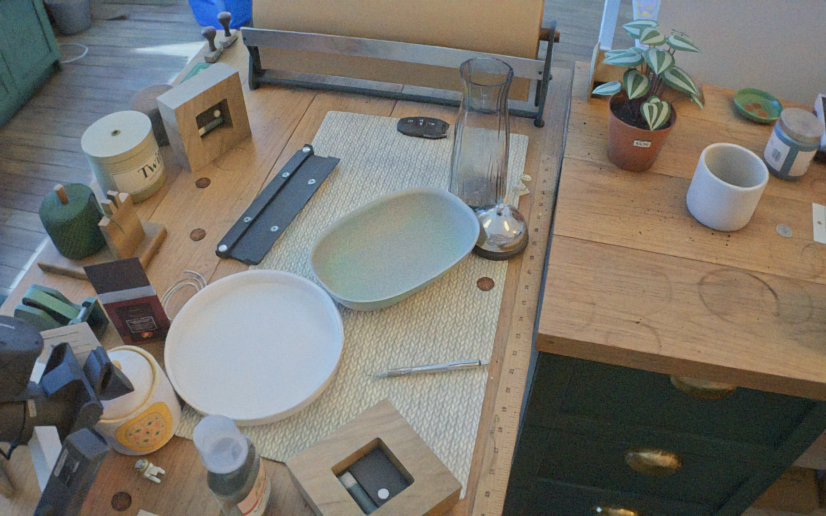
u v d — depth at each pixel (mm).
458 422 729
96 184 993
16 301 844
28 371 542
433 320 818
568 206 922
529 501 1252
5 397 527
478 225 853
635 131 898
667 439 958
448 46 998
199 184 985
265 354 778
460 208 887
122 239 842
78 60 2911
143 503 669
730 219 868
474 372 770
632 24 860
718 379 774
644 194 938
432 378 766
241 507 601
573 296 821
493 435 719
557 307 810
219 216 942
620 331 786
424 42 1003
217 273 874
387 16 992
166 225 933
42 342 552
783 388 757
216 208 953
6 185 2350
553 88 1139
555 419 986
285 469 698
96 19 3170
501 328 815
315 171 973
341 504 611
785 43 1082
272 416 707
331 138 1044
